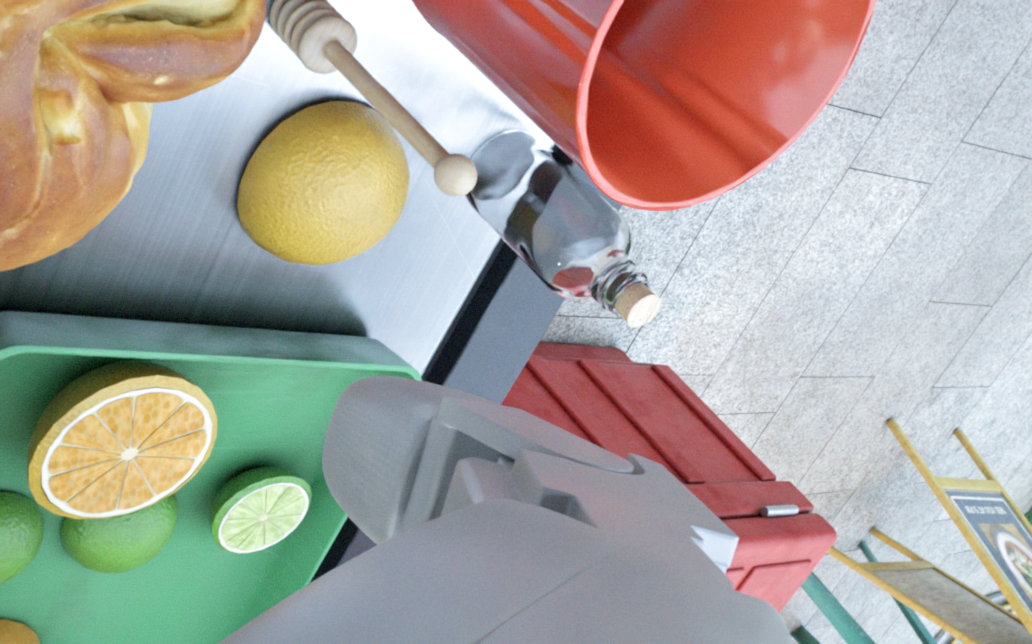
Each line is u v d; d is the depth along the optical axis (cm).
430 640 7.8
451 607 8.3
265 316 51.1
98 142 36.0
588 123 42.6
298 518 56.5
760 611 9.7
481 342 60.6
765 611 9.8
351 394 18.6
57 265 44.1
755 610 9.7
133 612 57.6
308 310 52.3
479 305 59.7
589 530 10.4
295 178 44.9
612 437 191.2
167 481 48.7
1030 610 294.0
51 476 45.3
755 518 189.8
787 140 41.1
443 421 16.6
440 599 8.4
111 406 44.7
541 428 16.5
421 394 17.7
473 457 15.2
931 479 307.7
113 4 34.4
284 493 54.8
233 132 44.7
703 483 193.1
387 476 17.0
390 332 55.9
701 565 11.5
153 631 59.3
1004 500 332.8
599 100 43.9
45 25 33.8
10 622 53.1
